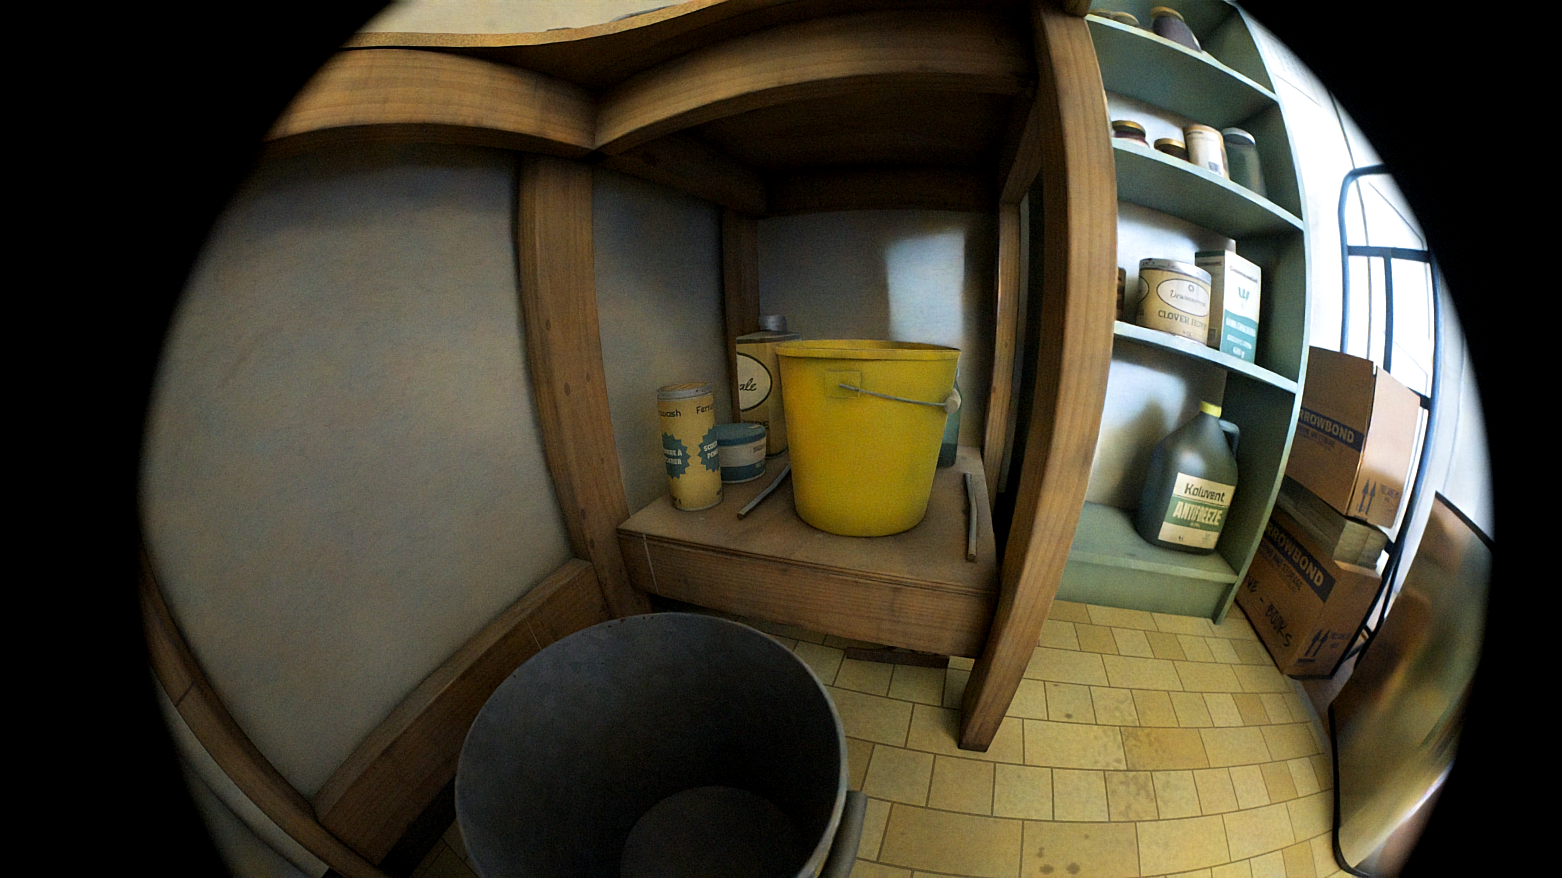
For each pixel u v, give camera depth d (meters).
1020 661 0.361
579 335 0.402
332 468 0.195
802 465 0.477
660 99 0.240
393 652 0.269
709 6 0.139
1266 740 0.323
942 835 0.352
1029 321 0.646
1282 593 0.453
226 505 0.084
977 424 0.833
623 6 0.220
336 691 0.195
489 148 0.226
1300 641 0.375
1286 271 0.280
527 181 0.267
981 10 0.126
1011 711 0.491
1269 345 0.388
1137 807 0.324
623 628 0.307
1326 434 0.321
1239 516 0.526
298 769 0.125
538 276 0.322
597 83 0.223
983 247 0.652
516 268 0.340
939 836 0.351
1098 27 0.174
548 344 0.363
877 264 0.736
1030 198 0.535
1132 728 0.427
